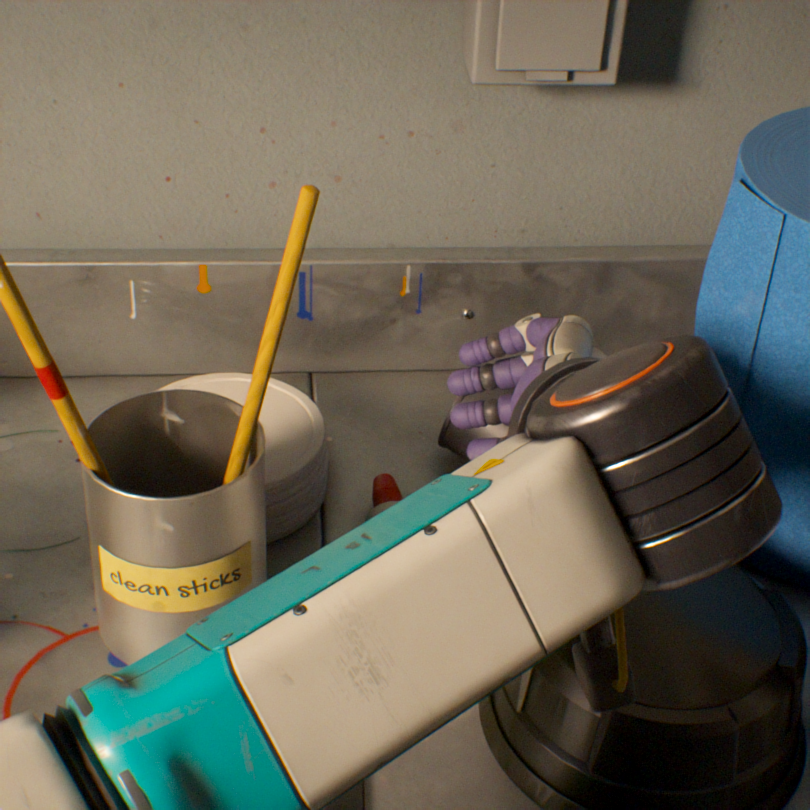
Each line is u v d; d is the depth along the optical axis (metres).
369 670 0.440
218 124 0.862
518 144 0.891
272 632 0.433
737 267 0.736
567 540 0.464
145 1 0.815
